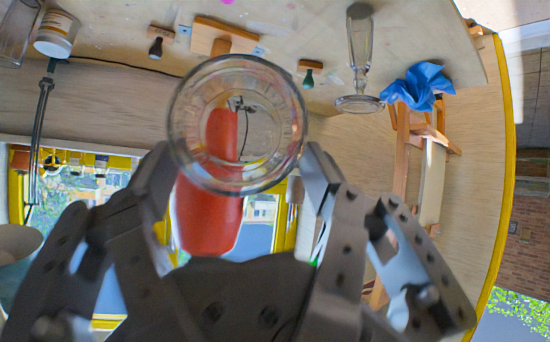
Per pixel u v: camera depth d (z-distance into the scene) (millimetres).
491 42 738
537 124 1451
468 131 926
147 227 50
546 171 2030
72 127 441
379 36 309
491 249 740
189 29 339
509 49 761
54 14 195
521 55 746
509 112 710
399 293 55
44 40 197
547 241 1863
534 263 1999
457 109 986
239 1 267
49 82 351
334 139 947
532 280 1949
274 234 1018
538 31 508
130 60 452
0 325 241
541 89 911
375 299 730
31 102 354
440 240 1026
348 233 54
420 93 425
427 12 217
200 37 348
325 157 95
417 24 250
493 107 782
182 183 195
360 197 74
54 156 428
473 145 898
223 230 207
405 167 721
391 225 67
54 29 205
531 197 2268
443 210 1039
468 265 837
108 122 501
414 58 344
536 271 1926
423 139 751
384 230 77
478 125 869
